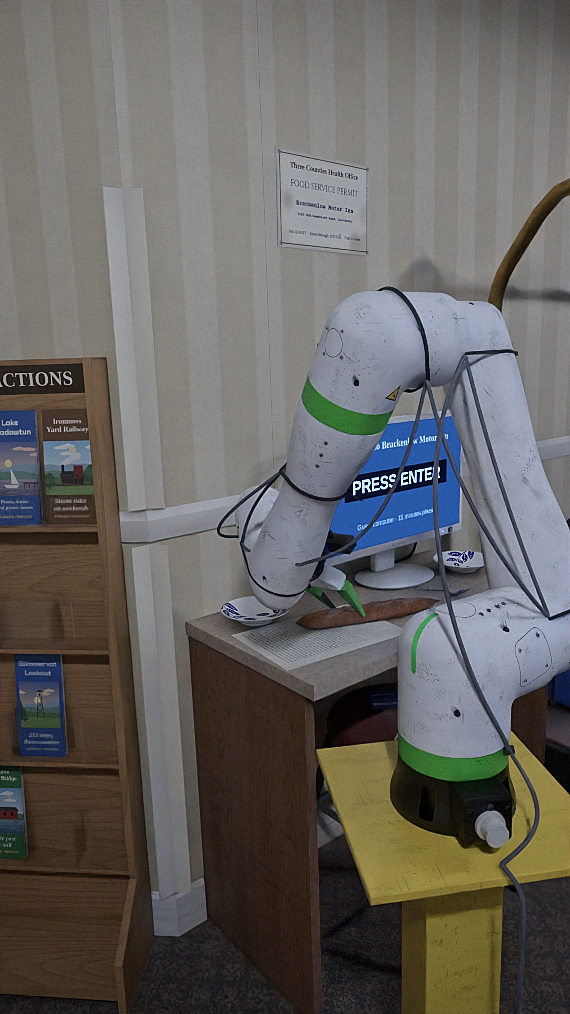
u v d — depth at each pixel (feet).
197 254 4.721
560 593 3.012
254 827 4.806
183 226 4.629
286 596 3.740
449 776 2.742
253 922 5.023
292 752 4.318
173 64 4.429
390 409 3.058
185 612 5.066
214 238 4.784
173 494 4.867
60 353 4.586
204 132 4.627
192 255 4.699
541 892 5.720
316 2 5.028
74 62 4.211
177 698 5.012
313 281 5.367
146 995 4.913
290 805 4.426
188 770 5.283
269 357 5.211
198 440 4.931
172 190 4.545
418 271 6.065
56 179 4.361
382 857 2.652
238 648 4.584
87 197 4.365
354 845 2.722
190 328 4.767
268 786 4.589
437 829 2.768
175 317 4.686
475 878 2.532
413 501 5.835
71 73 4.225
